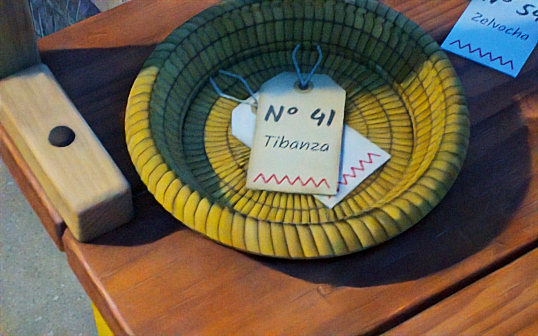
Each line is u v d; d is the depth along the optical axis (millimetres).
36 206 657
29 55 653
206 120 660
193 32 666
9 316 1207
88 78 689
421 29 669
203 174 638
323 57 688
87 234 615
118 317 599
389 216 593
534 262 615
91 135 626
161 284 607
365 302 601
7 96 642
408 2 725
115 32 711
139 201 638
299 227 588
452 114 631
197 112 664
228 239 591
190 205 597
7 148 663
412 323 594
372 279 609
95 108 676
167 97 651
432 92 648
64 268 1241
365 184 634
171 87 655
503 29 709
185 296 603
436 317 596
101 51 702
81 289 1226
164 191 603
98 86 686
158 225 629
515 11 718
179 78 660
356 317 596
